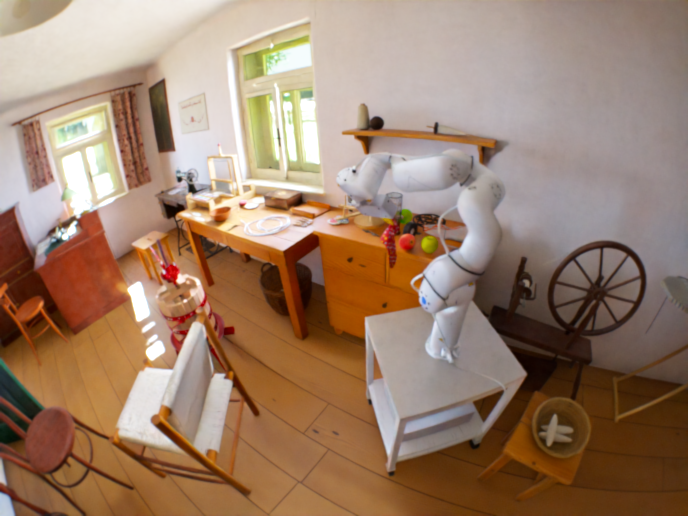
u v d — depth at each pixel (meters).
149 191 3.286
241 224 1.797
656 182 0.766
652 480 0.451
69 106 1.947
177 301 1.403
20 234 1.536
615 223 0.986
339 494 0.940
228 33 1.746
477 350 0.895
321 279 2.384
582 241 1.134
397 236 1.396
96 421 1.078
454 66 1.144
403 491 0.931
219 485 0.933
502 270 1.477
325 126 1.708
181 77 2.303
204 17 1.624
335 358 1.711
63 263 1.607
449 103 1.252
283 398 1.447
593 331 1.027
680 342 0.827
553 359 1.337
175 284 1.435
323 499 0.917
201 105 2.294
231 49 1.866
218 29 1.776
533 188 1.198
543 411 0.761
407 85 1.321
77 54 1.206
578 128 0.939
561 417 0.739
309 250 1.729
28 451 0.426
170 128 2.769
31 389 1.070
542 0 0.732
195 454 0.646
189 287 1.461
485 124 1.202
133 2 0.931
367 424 1.286
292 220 1.794
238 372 1.607
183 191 2.629
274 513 0.838
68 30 0.798
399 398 0.768
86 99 2.115
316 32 1.416
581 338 1.140
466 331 0.984
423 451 0.955
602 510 0.497
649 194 0.813
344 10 1.261
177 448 0.746
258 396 1.453
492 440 1.087
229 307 2.182
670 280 0.734
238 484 0.841
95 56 1.453
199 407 0.855
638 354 1.062
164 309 1.348
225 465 1.041
